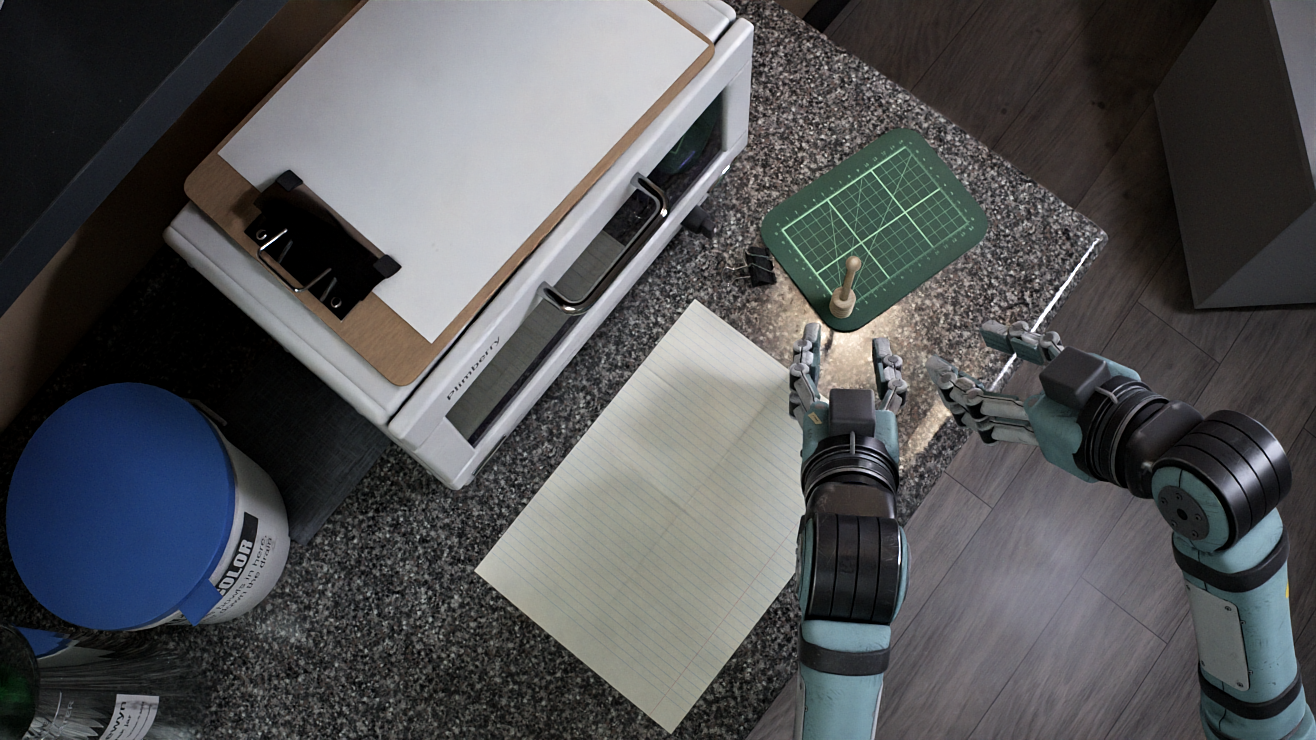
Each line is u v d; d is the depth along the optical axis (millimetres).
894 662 1841
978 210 1038
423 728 941
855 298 993
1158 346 1959
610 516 980
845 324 1014
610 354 1015
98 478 818
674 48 801
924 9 2122
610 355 1015
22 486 818
